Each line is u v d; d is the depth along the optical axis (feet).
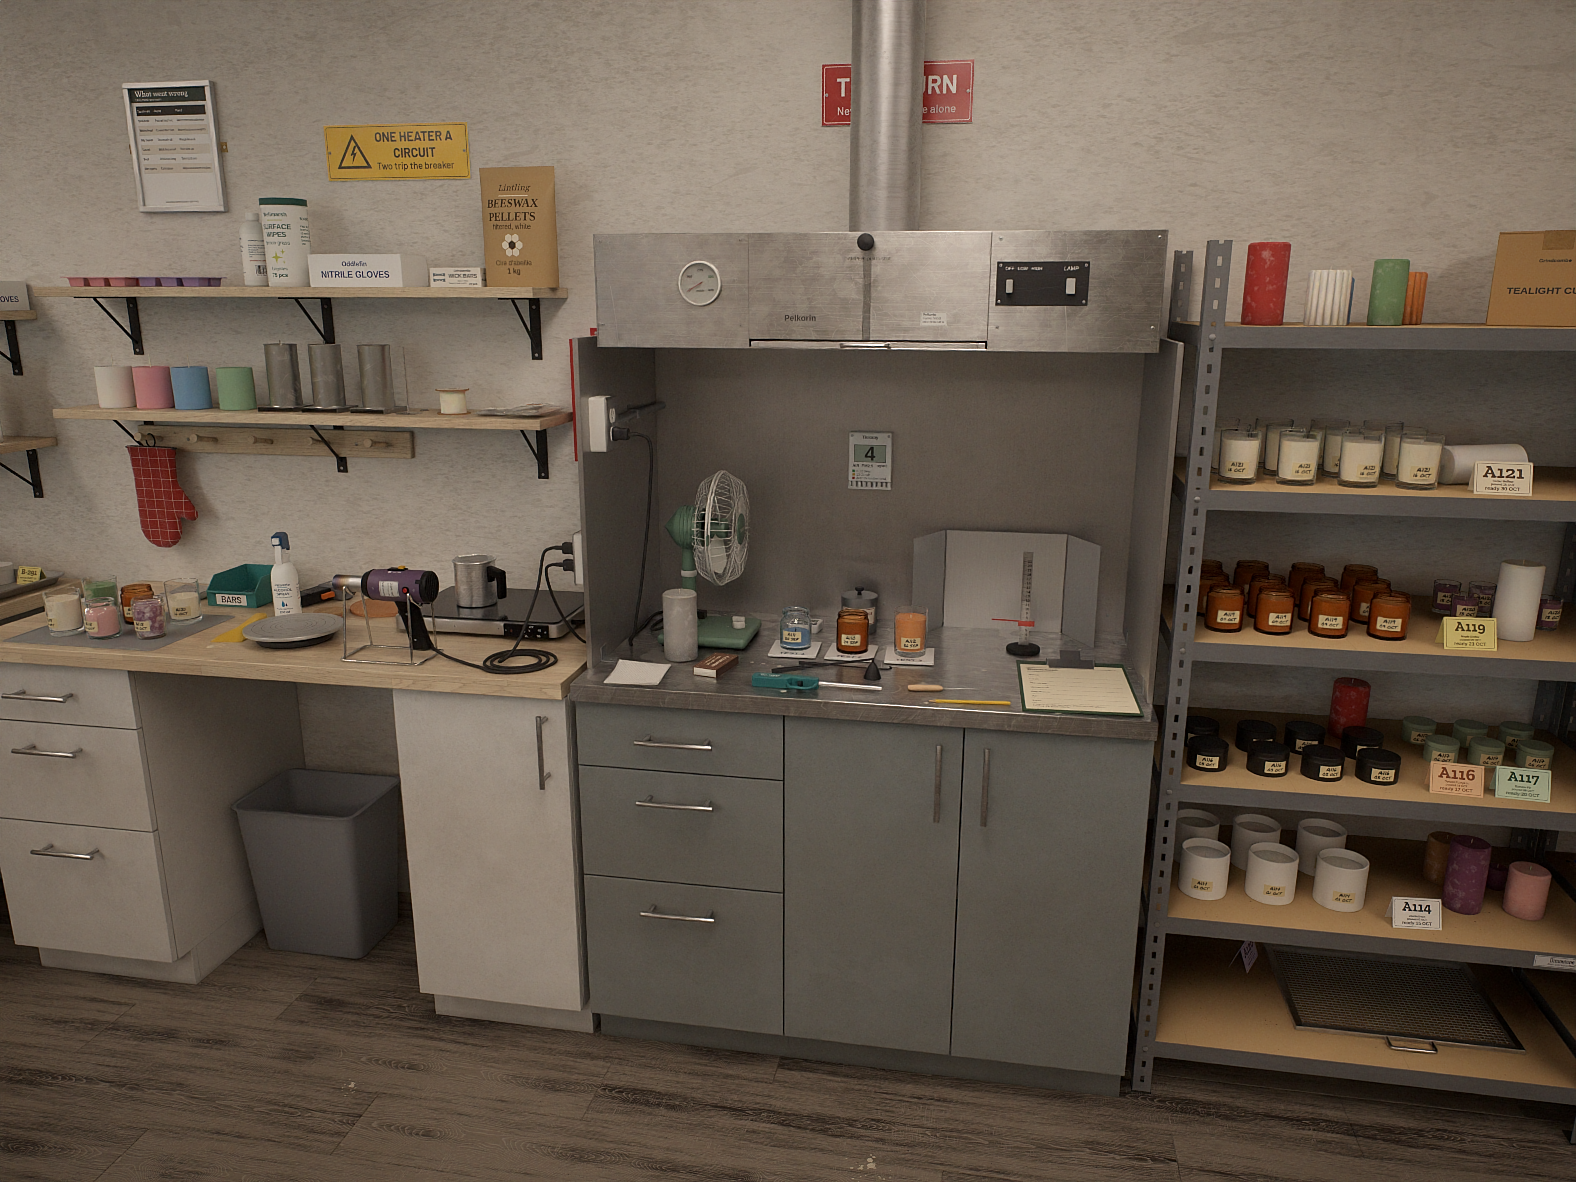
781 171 8.654
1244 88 7.948
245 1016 9.027
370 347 9.076
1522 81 7.638
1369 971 8.894
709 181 8.770
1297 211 8.081
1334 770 7.582
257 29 9.115
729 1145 7.667
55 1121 7.873
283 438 9.914
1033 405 8.732
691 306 7.444
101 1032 8.825
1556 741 8.314
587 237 9.050
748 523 9.385
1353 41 7.758
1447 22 7.632
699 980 8.286
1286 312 8.259
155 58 9.329
